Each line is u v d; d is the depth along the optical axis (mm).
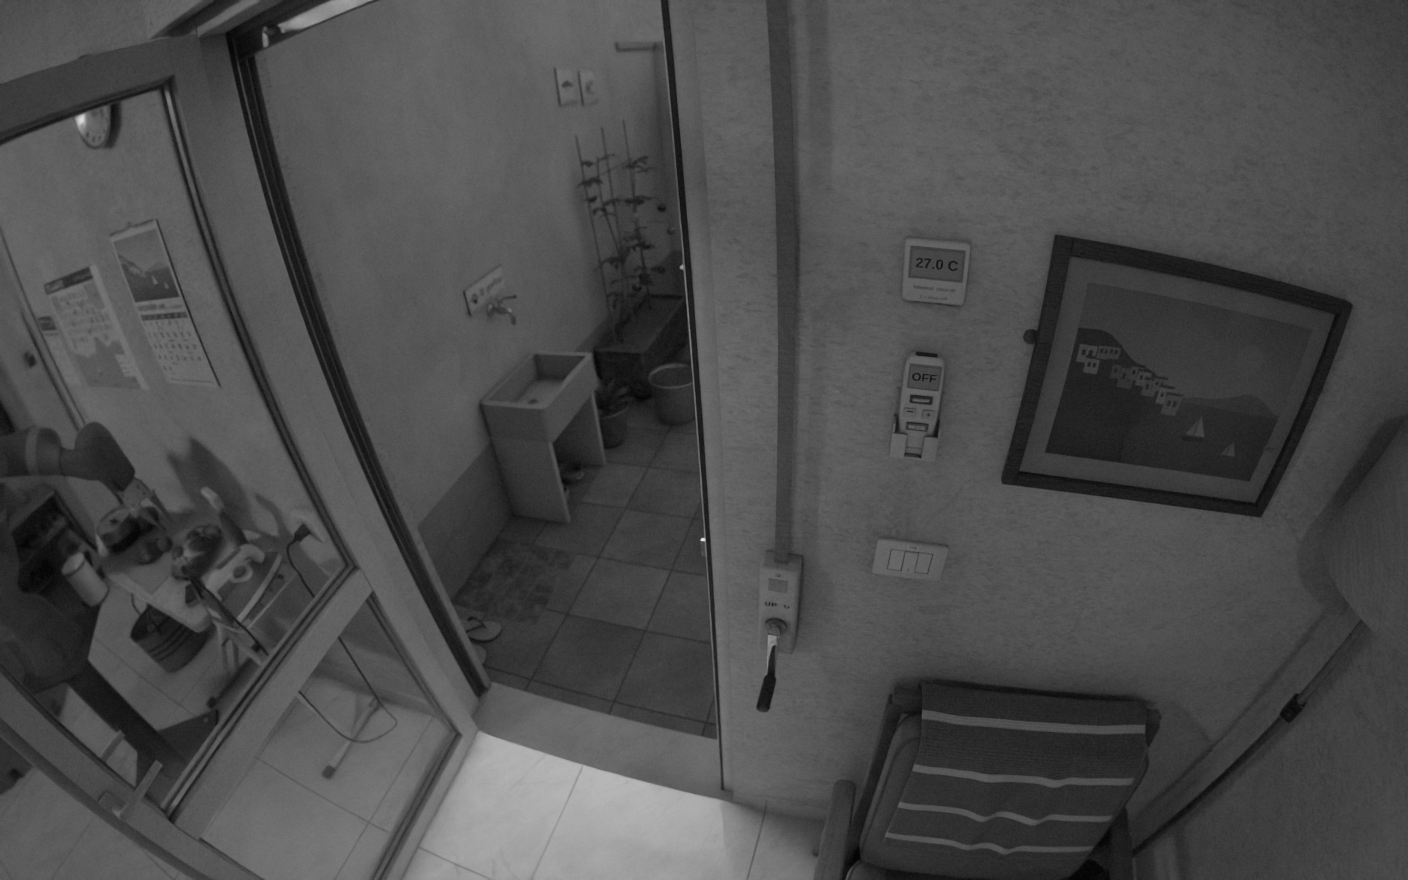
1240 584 765
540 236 2862
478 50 2127
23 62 856
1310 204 444
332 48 1467
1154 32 429
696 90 673
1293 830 667
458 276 2318
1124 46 454
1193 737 1003
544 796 1779
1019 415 746
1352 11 286
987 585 943
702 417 962
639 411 3600
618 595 2470
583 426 3071
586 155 3169
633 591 2481
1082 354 671
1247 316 551
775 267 753
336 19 1441
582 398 2782
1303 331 522
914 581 987
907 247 668
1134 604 865
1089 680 998
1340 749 615
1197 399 638
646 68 3752
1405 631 404
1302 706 648
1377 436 535
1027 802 935
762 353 832
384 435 2043
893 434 805
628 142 3666
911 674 1130
